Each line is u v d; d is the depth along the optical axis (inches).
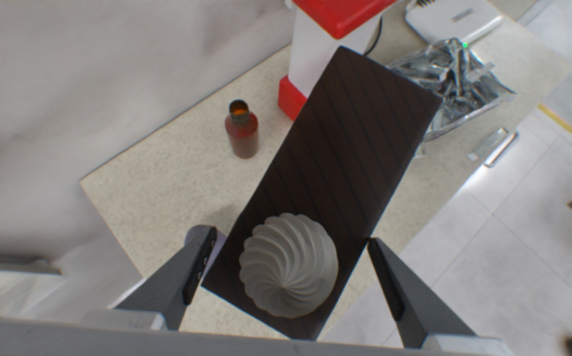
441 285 46.35
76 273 24.08
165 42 12.14
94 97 11.81
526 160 55.49
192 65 14.37
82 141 13.21
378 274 3.60
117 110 13.22
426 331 2.53
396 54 19.39
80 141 13.12
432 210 15.69
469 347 2.32
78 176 14.87
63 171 13.84
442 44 17.85
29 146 11.47
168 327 2.67
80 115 12.01
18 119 10.29
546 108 60.09
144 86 13.24
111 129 13.90
